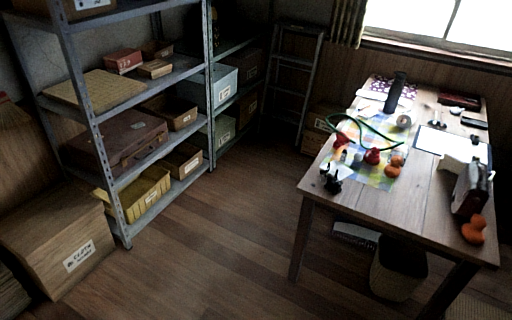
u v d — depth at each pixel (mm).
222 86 2303
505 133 2202
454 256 1203
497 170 2263
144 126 1839
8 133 1480
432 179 1433
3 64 1372
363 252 1969
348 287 1778
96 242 1755
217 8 2569
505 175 2250
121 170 1684
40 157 1657
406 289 1617
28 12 1251
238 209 2212
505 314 1688
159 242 1966
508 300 1756
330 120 2495
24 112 1464
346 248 1988
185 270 1820
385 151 1586
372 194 1338
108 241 1837
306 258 1918
